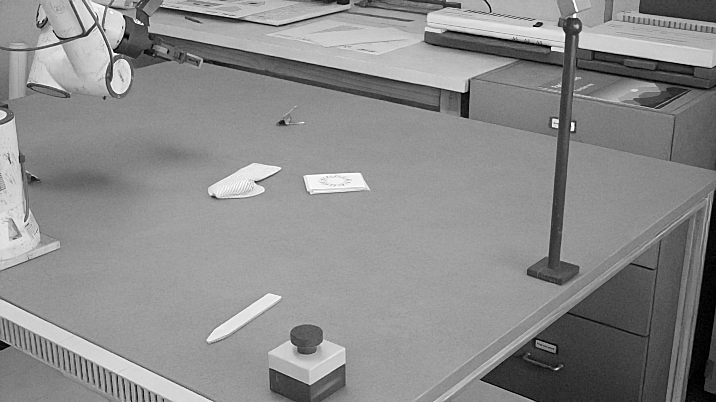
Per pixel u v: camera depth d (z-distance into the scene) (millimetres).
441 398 1327
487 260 1623
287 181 1960
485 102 2547
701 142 2448
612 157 2096
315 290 1522
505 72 2619
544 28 2684
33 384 2478
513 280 1555
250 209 1824
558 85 2490
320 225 1756
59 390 2453
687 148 2377
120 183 1947
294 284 1541
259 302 1474
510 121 2518
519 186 1937
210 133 2243
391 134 2239
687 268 2073
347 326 1417
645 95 2407
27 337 1425
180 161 2068
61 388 2461
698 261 2054
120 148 2144
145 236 1710
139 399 1292
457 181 1962
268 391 1261
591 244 1683
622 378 2532
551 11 3152
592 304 2524
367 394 1255
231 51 3120
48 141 2188
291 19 3178
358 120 2337
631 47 2538
